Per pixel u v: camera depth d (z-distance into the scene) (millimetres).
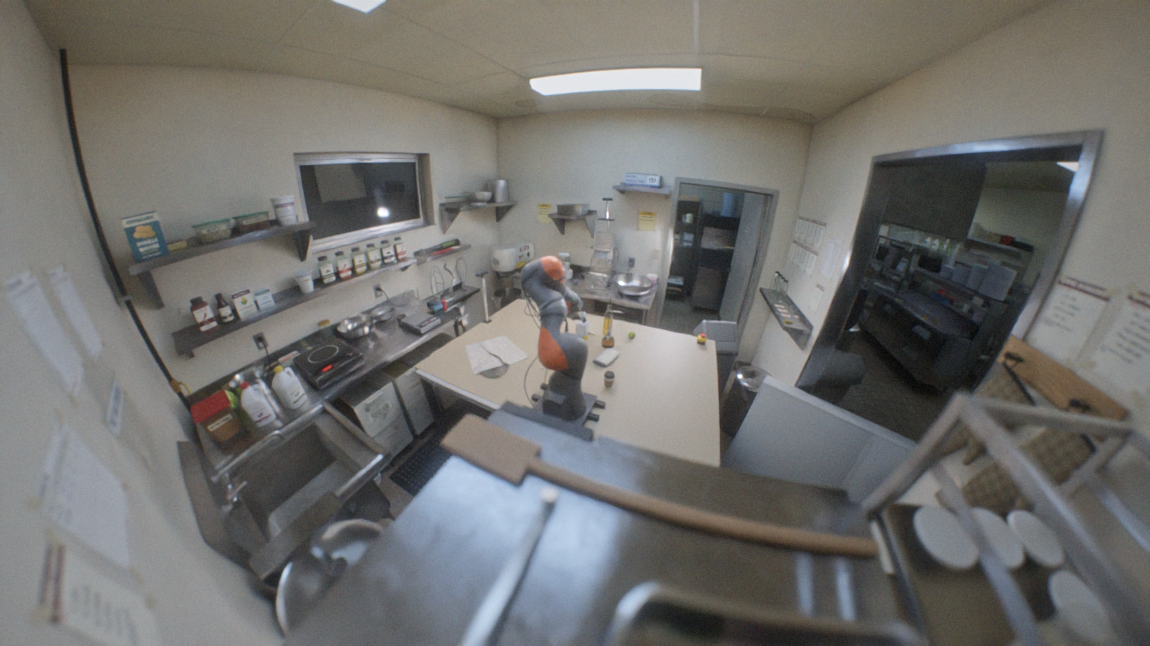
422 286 2566
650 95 2006
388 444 1677
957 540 203
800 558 282
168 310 773
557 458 475
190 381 885
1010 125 340
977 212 2805
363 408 1476
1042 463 207
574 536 345
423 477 1707
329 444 1151
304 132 1273
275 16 571
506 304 3198
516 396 1538
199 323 865
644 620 200
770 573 272
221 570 320
